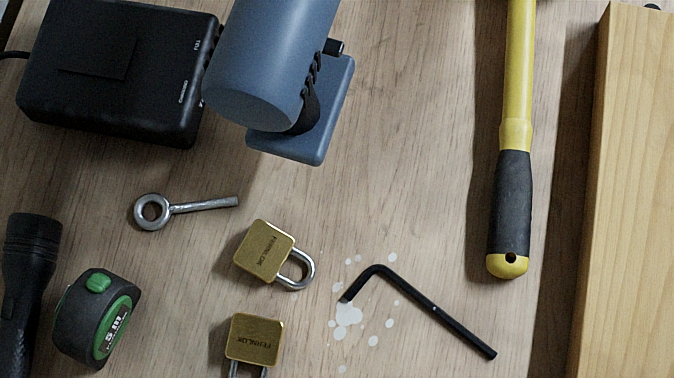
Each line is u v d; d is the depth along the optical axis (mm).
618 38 684
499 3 736
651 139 656
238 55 450
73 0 683
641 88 670
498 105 706
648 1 739
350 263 664
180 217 675
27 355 617
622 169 648
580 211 677
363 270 662
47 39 672
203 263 663
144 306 652
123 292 608
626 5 694
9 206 677
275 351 625
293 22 458
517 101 675
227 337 645
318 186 683
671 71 675
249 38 452
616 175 647
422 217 675
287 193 681
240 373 637
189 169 688
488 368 638
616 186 644
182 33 673
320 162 614
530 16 696
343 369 638
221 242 669
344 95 629
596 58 716
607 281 621
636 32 686
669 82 672
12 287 621
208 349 642
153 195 672
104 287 592
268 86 446
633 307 614
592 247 629
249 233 649
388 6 734
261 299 655
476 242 669
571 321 647
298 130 600
